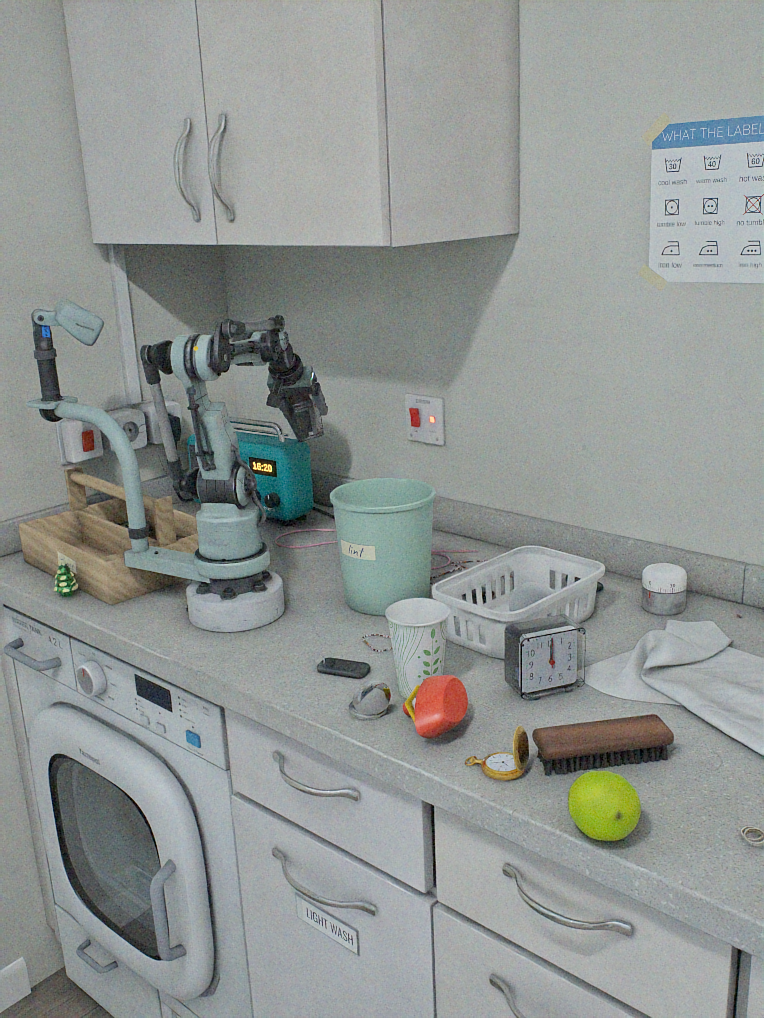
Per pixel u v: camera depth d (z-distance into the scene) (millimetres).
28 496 1858
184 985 1611
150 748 1590
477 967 1158
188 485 1438
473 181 1493
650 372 1512
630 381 1539
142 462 2033
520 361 1664
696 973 948
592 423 1602
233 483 1433
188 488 1439
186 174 1609
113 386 1952
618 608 1493
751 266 1370
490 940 1131
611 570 1625
